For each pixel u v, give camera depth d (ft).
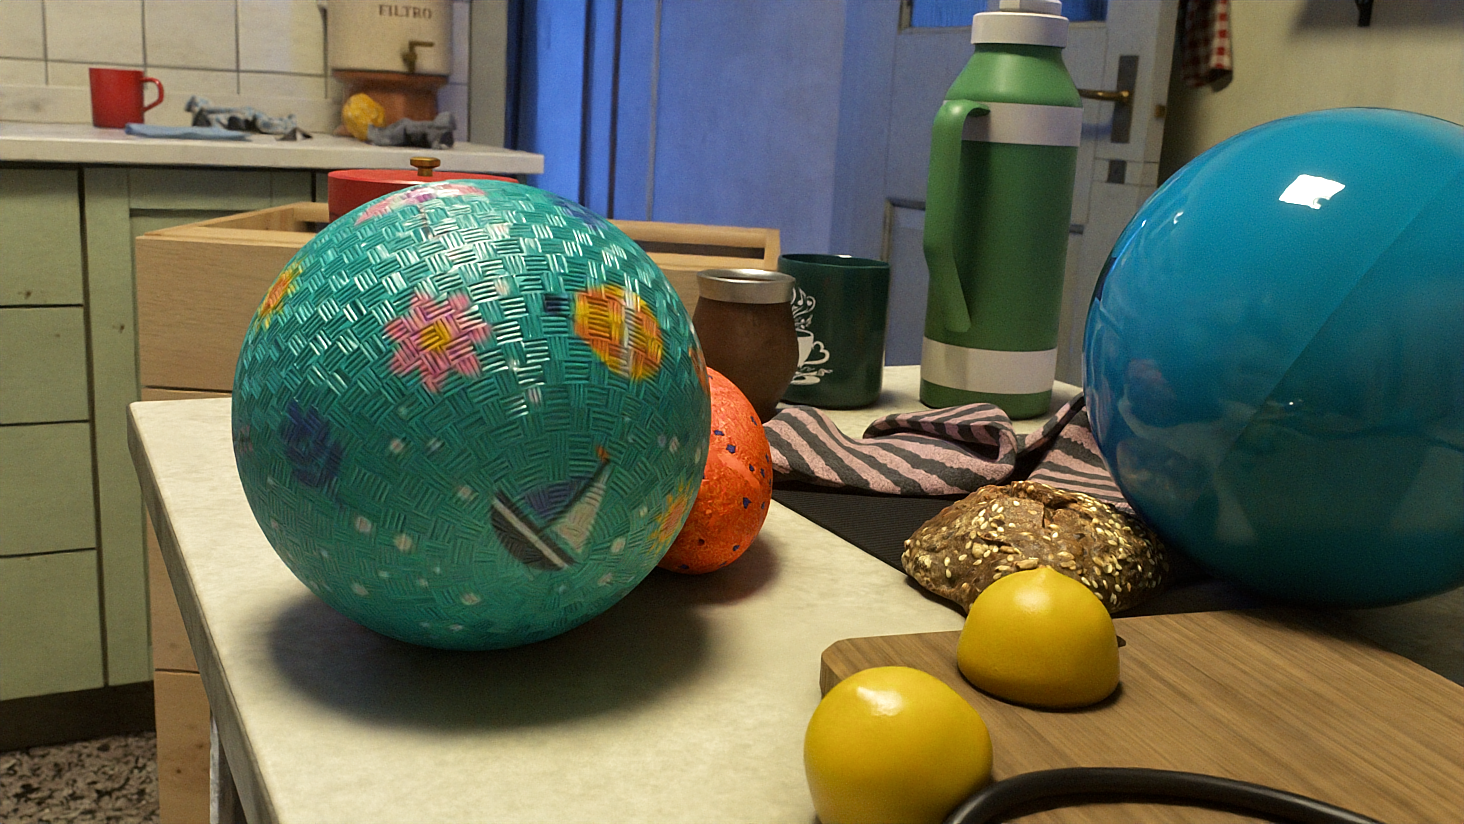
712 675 1.633
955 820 1.185
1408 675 1.598
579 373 1.450
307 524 1.469
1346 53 7.178
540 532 1.455
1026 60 2.989
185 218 6.084
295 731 1.431
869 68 9.595
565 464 1.444
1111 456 1.943
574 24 15.579
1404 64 6.881
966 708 1.273
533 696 1.548
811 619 1.832
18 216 5.748
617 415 1.474
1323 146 1.738
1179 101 8.229
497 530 1.437
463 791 1.328
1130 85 7.477
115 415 6.104
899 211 9.470
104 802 5.983
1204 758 1.356
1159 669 1.575
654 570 1.989
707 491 1.850
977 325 3.082
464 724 1.469
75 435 6.044
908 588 1.974
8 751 6.377
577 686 1.581
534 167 6.664
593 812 1.303
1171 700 1.491
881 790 1.207
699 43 12.801
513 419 1.415
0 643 6.086
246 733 1.435
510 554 1.455
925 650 1.593
